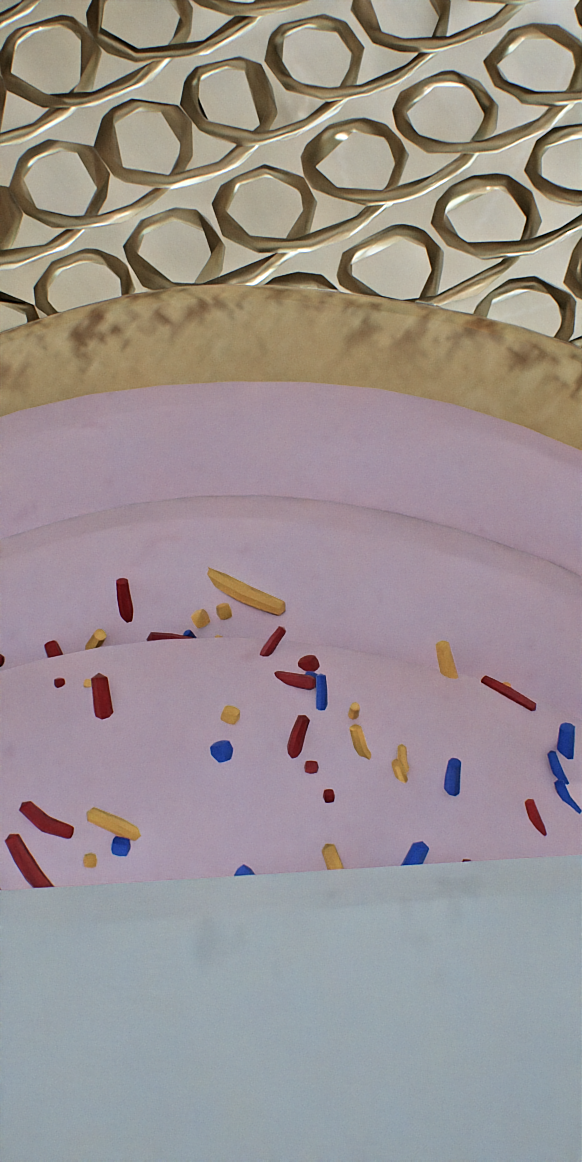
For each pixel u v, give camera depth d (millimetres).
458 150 301
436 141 302
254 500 122
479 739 115
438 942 79
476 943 79
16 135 327
